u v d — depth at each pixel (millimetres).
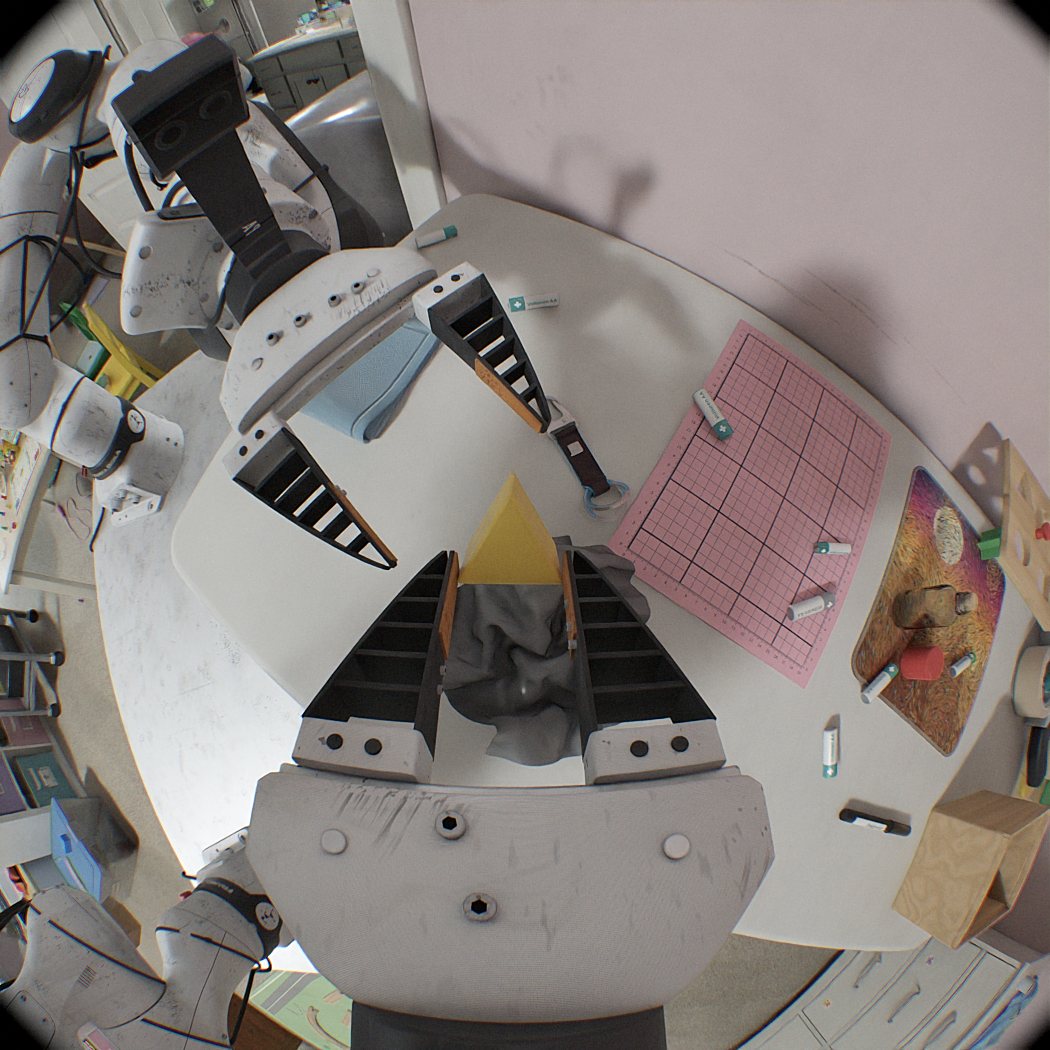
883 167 162
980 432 287
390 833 66
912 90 80
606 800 74
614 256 402
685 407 360
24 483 628
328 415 334
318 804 68
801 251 300
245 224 117
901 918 225
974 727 281
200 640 447
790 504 338
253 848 58
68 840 543
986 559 322
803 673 306
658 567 328
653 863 62
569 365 369
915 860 243
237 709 429
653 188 336
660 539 332
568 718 287
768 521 335
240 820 393
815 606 304
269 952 238
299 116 595
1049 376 161
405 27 198
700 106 216
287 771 83
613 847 65
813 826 275
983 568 320
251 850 58
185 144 63
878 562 328
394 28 197
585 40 190
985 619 307
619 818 70
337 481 348
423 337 365
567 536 335
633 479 346
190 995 105
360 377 356
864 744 291
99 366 979
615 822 70
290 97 1172
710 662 314
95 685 974
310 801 69
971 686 291
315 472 156
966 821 201
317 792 71
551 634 288
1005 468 216
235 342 153
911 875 235
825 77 123
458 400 363
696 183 302
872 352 339
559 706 296
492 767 299
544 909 55
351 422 331
